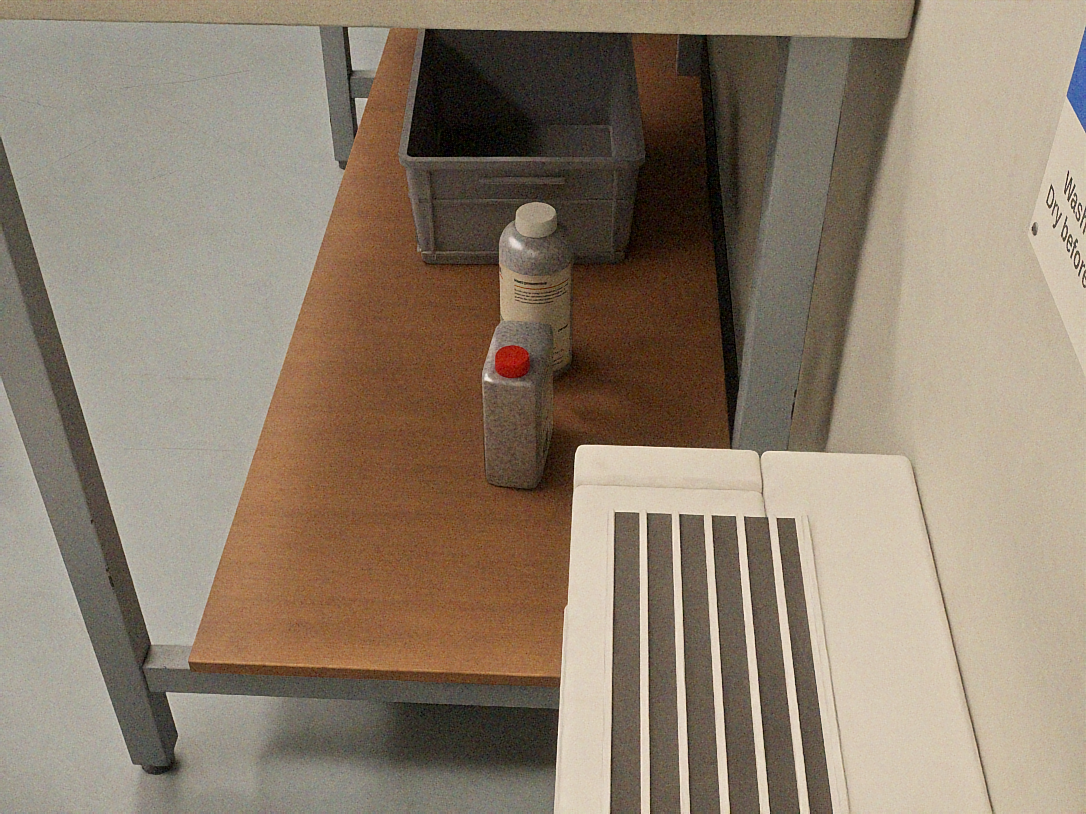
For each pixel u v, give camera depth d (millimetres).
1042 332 568
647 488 768
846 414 1005
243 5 833
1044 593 555
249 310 2064
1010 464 606
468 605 1347
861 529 742
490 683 1292
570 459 1512
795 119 886
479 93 2055
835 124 886
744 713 647
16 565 1659
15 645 1562
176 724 1477
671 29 828
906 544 734
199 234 2226
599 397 1595
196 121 2521
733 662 671
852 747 633
